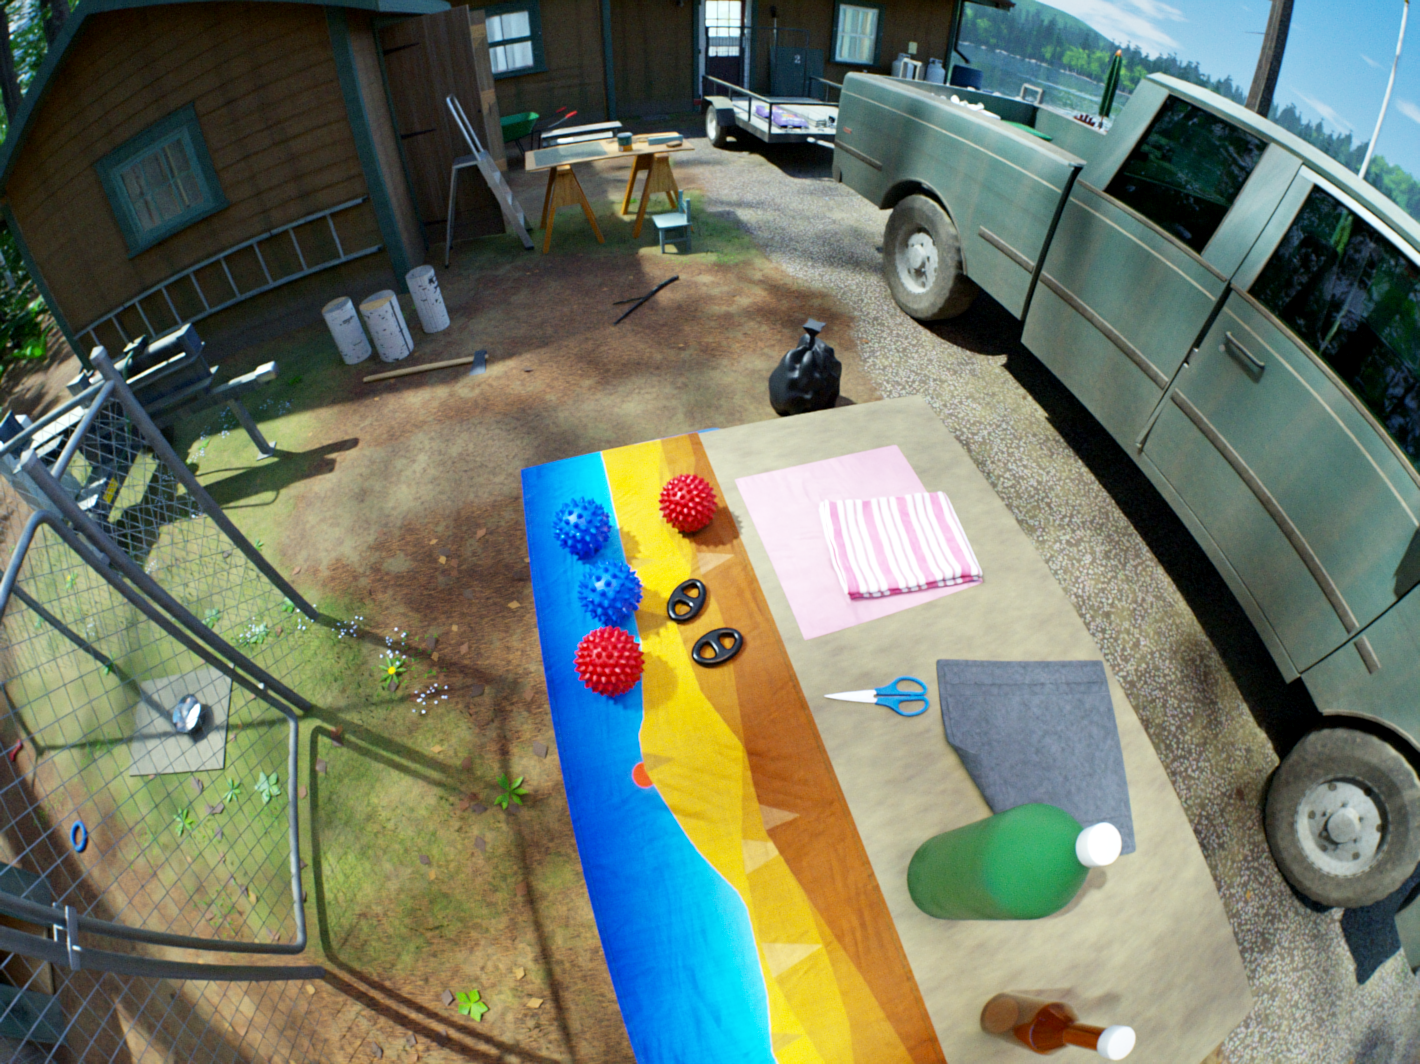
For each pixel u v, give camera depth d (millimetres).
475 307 3255
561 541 764
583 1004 1130
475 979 1144
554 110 6258
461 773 1539
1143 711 1625
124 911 954
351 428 2545
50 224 1591
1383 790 726
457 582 1981
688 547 825
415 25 2502
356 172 2661
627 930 502
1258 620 1340
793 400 2377
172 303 2640
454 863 1360
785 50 6669
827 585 785
